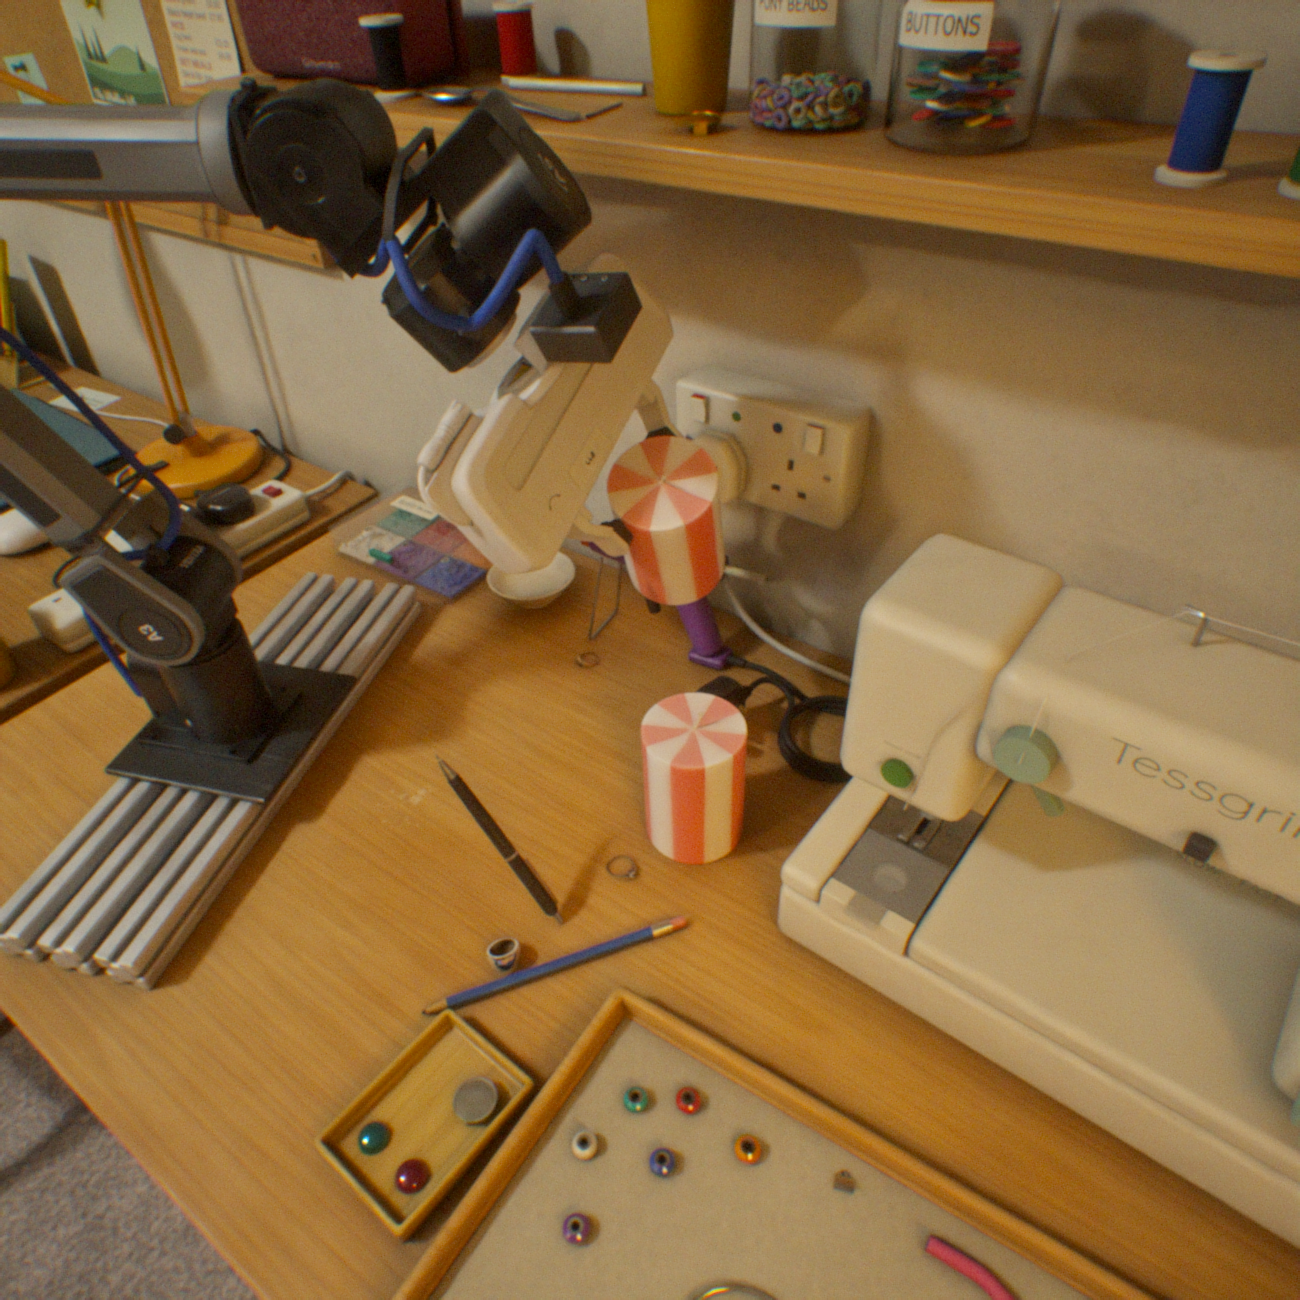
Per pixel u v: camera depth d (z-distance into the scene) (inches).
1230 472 21.19
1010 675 16.34
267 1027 22.28
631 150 19.16
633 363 22.14
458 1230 18.07
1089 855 21.49
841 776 27.14
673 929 23.68
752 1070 20.13
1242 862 15.22
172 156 17.18
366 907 24.76
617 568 36.32
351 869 25.73
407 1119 20.34
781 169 17.49
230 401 47.52
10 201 49.79
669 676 31.25
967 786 18.55
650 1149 19.52
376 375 38.75
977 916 20.40
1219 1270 17.69
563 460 20.71
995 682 16.62
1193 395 20.77
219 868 25.34
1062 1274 17.48
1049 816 22.40
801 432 25.82
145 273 38.33
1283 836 14.50
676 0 19.10
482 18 26.28
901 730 18.60
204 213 38.79
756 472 27.57
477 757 28.77
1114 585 24.39
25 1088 51.24
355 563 37.21
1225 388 20.31
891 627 17.37
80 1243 45.23
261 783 26.39
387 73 23.27
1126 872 21.10
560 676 31.49
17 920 23.49
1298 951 19.44
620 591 35.01
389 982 23.05
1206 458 21.33
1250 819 14.70
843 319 24.80
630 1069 20.83
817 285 24.70
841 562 29.45
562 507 20.65
